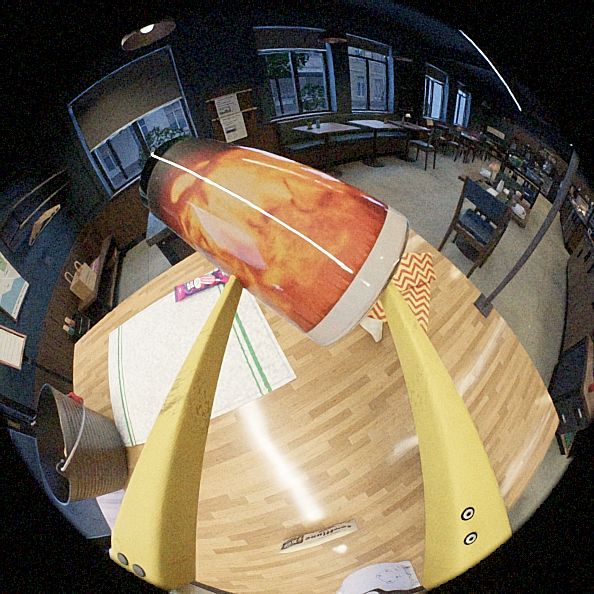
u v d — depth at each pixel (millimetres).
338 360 428
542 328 994
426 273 496
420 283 492
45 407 196
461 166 2969
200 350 62
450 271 512
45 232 839
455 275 503
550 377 731
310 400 390
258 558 179
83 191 1306
